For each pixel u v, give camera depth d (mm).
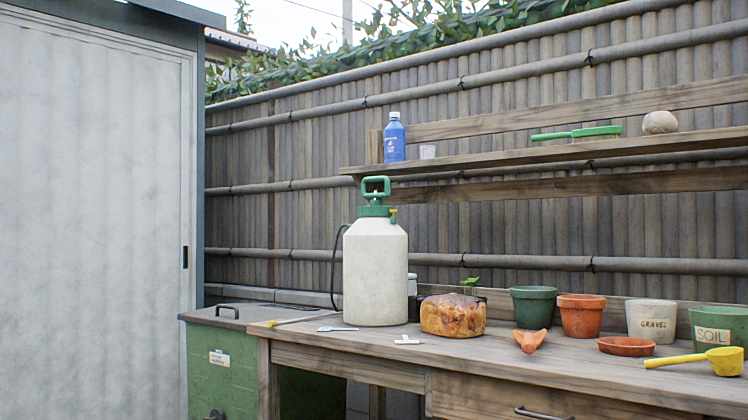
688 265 1606
